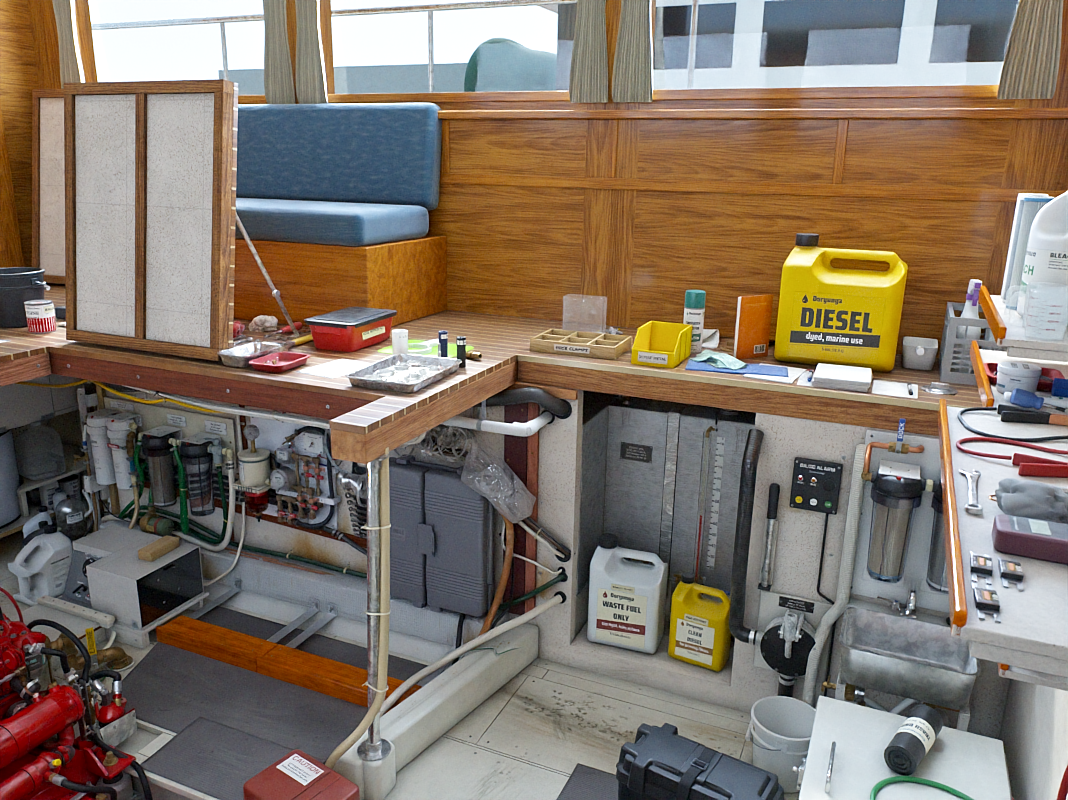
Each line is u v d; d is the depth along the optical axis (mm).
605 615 2880
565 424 2721
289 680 2812
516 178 3214
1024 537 1011
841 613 2456
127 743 2553
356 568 3232
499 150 3223
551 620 2929
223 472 3392
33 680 2321
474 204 3320
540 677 2877
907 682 2195
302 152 3464
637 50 2895
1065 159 2511
